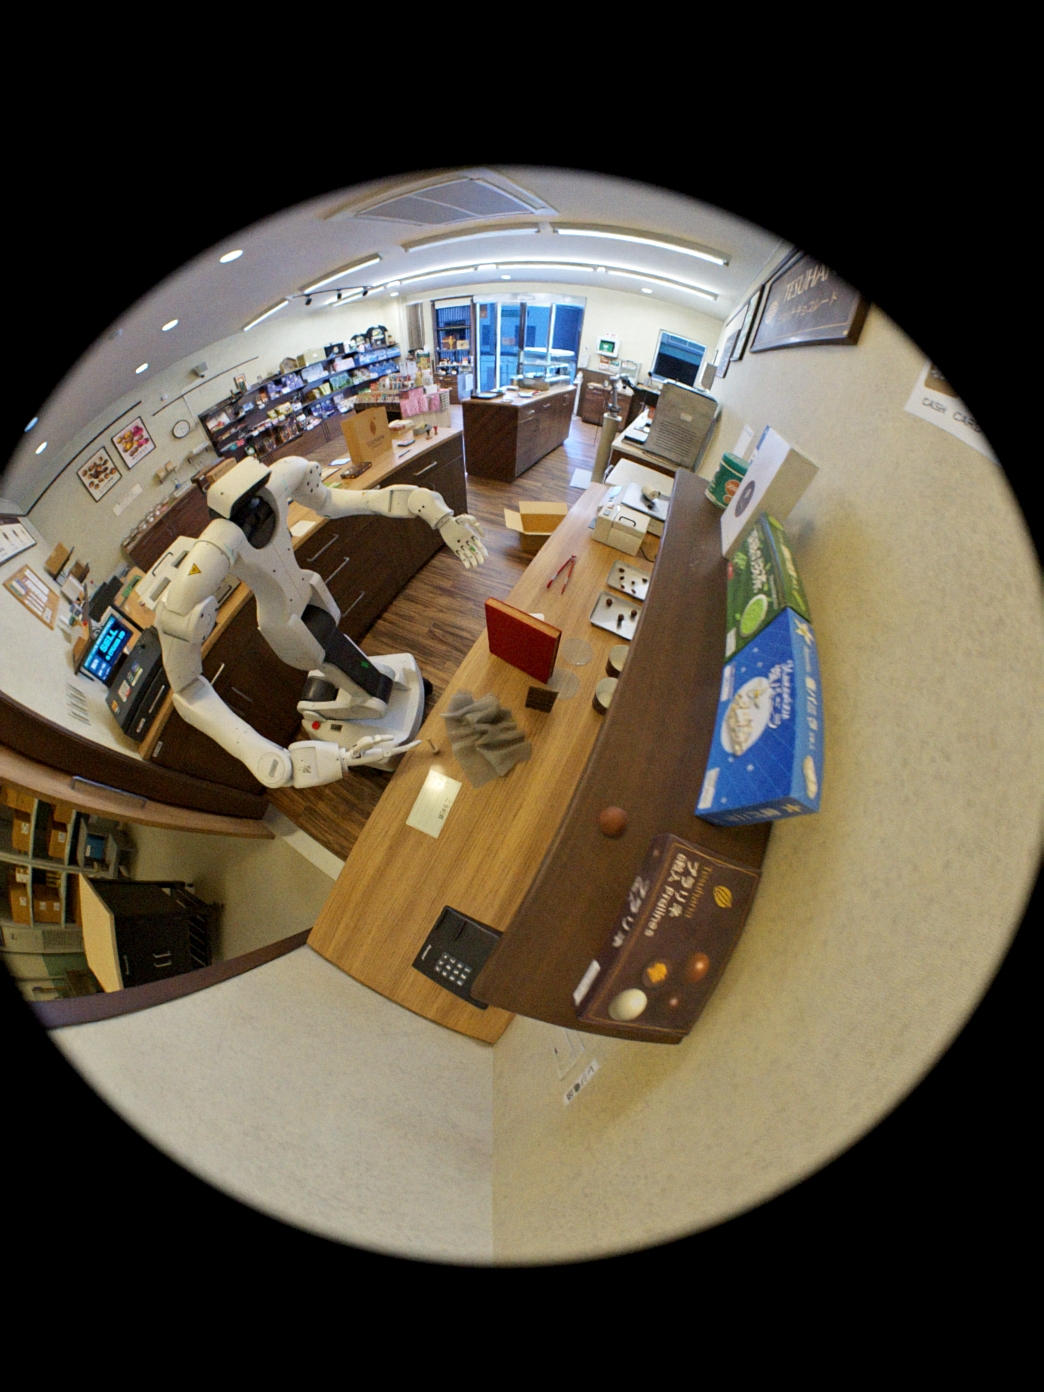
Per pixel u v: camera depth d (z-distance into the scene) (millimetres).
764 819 179
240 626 982
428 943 586
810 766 140
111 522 1228
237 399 1645
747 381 537
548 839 706
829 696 210
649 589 339
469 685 849
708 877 189
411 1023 485
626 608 967
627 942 173
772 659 203
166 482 1715
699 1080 100
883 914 68
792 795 134
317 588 727
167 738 781
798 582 209
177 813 820
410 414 2773
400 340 2824
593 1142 98
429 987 557
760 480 265
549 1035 359
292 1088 153
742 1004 134
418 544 1889
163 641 349
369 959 575
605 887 220
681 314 1314
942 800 54
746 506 311
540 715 821
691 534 393
